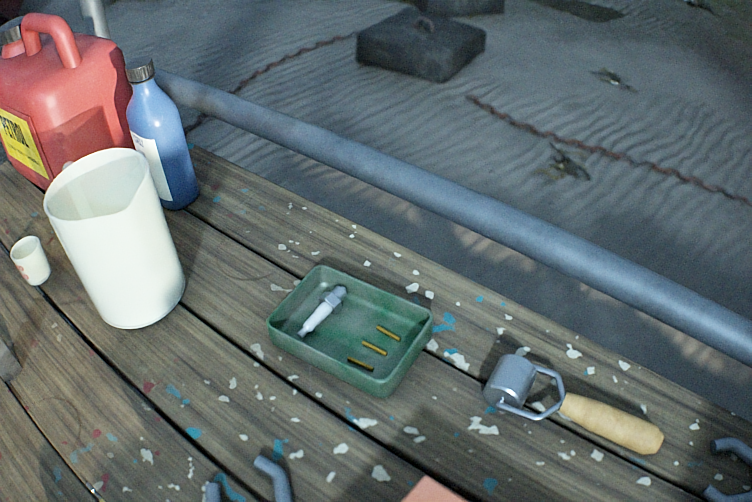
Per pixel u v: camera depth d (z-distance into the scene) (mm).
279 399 515
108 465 464
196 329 573
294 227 672
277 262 639
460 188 630
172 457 473
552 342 547
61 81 608
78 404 509
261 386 525
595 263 553
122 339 565
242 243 667
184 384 527
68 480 451
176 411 506
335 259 634
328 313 566
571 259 564
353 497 448
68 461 861
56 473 455
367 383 501
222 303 596
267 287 610
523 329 559
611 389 505
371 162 674
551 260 578
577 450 465
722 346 491
